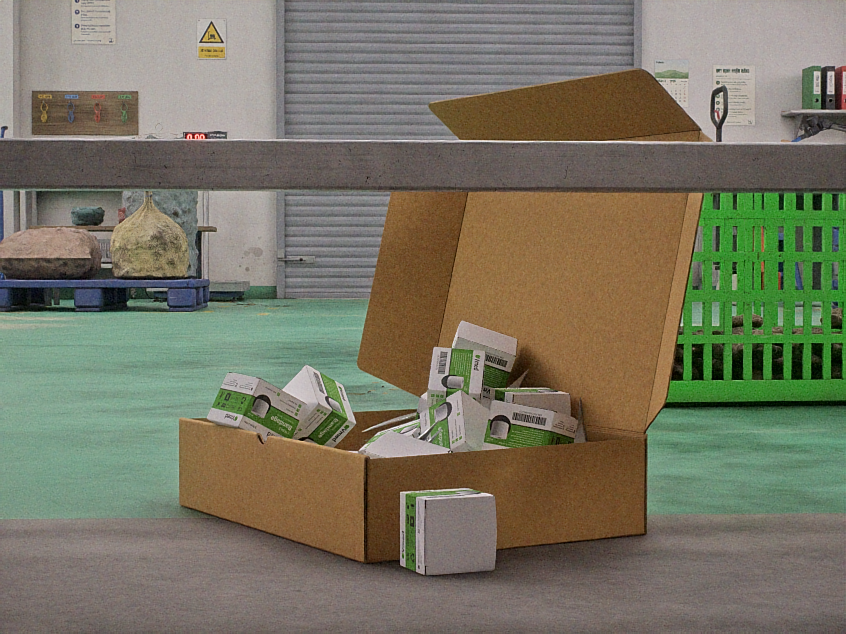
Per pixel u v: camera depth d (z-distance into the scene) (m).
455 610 0.959
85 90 11.323
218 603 0.978
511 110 1.406
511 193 1.458
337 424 1.326
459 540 1.076
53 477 1.571
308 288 11.372
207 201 11.223
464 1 11.419
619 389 1.269
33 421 2.153
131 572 1.078
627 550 1.165
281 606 0.970
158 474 1.596
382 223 11.390
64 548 1.170
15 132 11.138
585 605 0.973
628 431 1.249
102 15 11.311
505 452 1.166
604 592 1.013
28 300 8.353
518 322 1.406
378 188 1.001
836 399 2.414
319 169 0.997
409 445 1.226
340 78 11.376
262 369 3.290
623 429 1.255
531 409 1.198
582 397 1.306
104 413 2.275
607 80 1.271
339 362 3.544
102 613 0.949
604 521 1.213
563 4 11.461
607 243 1.323
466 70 11.421
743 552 1.157
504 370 1.351
